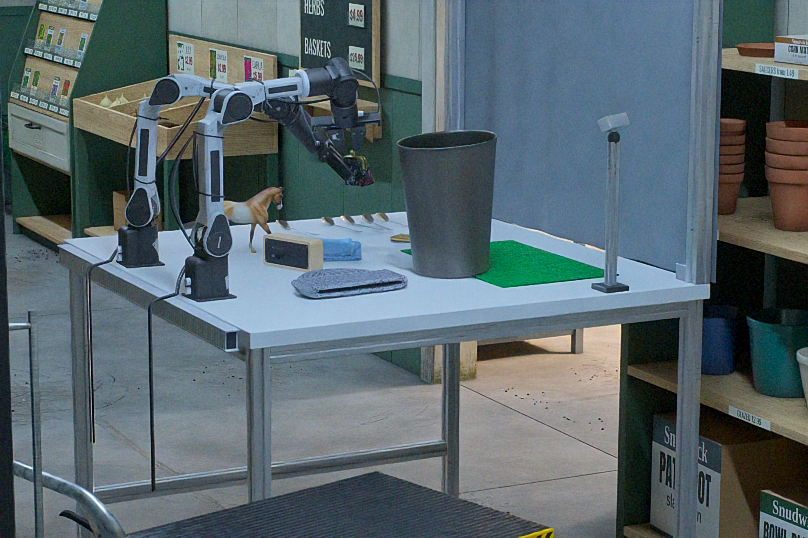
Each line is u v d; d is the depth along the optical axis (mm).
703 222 4498
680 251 4640
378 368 7330
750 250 5291
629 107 4753
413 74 7060
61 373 7243
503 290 4443
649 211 4734
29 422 6603
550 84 5067
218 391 7001
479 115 5397
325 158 4593
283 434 6472
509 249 4898
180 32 9036
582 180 4979
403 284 4444
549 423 6611
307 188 7944
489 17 5309
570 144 5003
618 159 4393
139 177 4667
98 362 7405
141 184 4670
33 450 2733
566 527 5568
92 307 8330
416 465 6141
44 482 3012
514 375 7235
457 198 4504
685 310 4519
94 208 9154
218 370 7293
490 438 6435
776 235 4712
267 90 4320
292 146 8040
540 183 5153
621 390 5215
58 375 7214
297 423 6601
